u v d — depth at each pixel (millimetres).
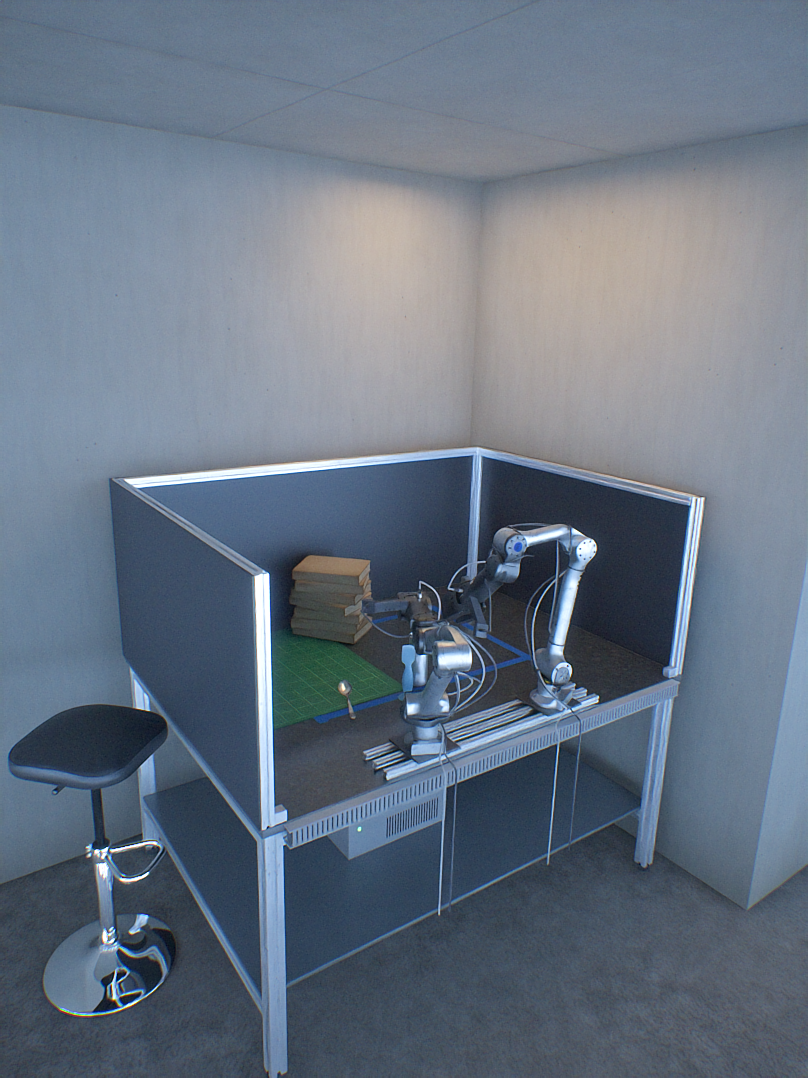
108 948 2146
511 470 2974
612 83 1693
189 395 2481
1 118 2015
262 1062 1916
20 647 2351
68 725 2003
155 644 2130
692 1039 2010
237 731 1674
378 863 2284
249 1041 1971
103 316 2274
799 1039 2018
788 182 2049
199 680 1848
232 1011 2054
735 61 1531
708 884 2566
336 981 2156
